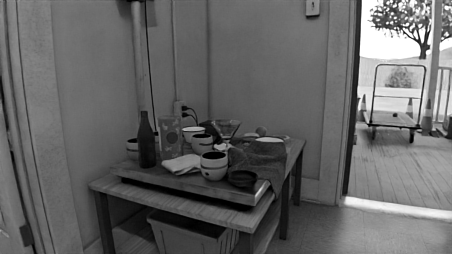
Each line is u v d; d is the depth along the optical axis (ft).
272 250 4.110
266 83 5.569
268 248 4.160
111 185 3.256
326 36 4.899
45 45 2.655
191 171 3.013
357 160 8.065
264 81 5.579
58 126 2.885
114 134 3.739
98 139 3.491
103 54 3.446
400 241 4.136
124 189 3.150
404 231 4.397
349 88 4.906
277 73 5.430
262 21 5.353
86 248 3.339
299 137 5.493
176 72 4.901
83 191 3.322
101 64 3.433
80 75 3.161
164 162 3.132
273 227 4.082
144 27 4.099
